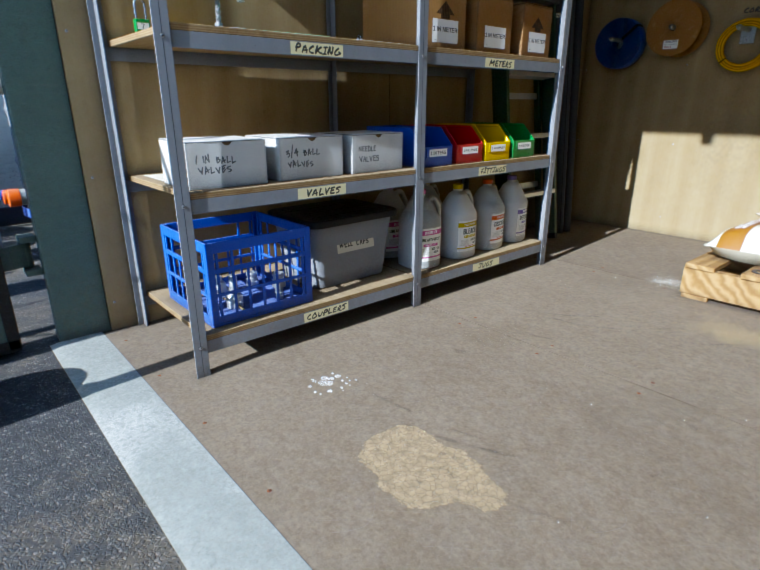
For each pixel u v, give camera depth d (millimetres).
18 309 1917
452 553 863
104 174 1594
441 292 2067
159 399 1317
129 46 1493
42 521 938
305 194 1497
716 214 2765
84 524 931
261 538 893
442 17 1716
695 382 1392
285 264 1722
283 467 1070
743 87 2559
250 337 1497
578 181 3308
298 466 1072
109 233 1644
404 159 1855
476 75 2548
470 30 1854
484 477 1038
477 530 910
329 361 1512
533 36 2036
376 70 2136
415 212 1801
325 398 1321
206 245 1374
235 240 1425
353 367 1477
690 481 1027
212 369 1468
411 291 1930
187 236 1299
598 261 2470
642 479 1032
